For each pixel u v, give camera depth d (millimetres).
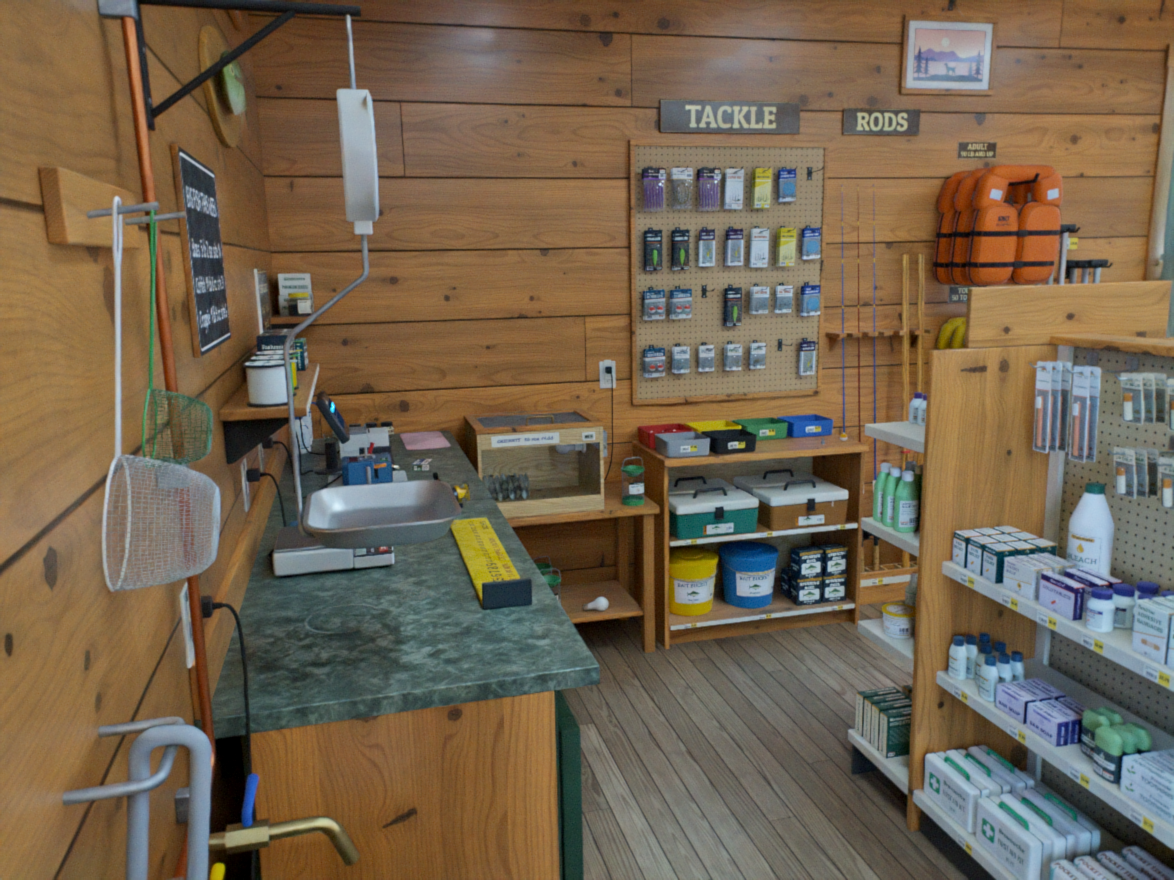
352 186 1399
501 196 3695
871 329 4229
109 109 1158
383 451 3231
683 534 3720
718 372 4053
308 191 3509
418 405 3763
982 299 2318
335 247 3570
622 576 4056
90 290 1007
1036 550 2279
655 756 2975
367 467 2505
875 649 3751
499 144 3657
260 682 1530
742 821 2628
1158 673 1796
